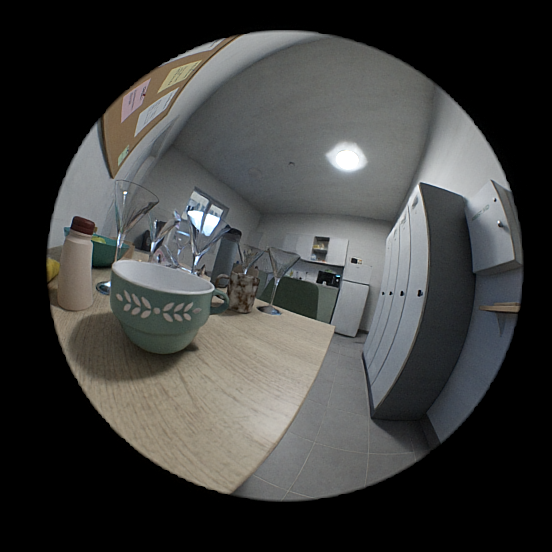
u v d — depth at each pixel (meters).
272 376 0.111
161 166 1.424
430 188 0.499
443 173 0.492
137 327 0.051
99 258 0.108
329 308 2.405
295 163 1.941
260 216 4.508
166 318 0.068
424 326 0.440
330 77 0.362
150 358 0.063
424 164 0.782
